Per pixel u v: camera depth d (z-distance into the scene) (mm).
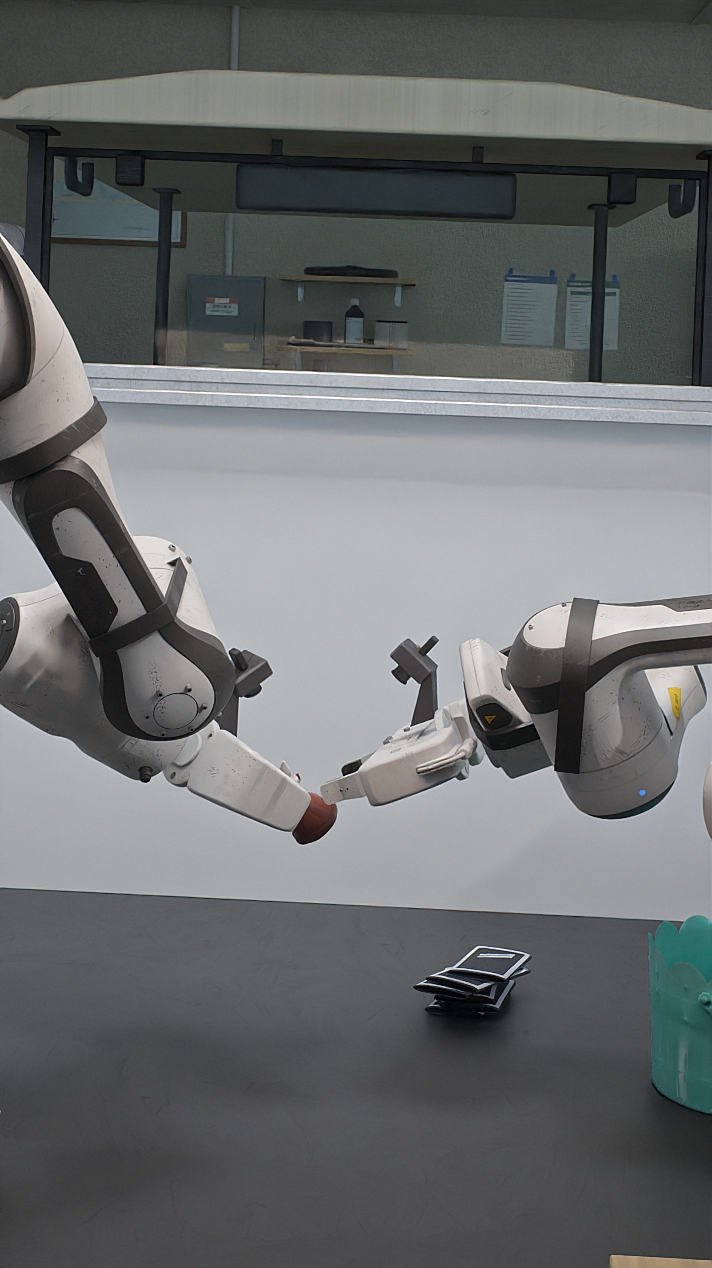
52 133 3202
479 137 3074
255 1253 1466
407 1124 1717
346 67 8773
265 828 2365
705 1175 1635
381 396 2266
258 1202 1552
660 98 8768
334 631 2333
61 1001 1996
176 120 3066
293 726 2349
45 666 1646
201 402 2266
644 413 2246
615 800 1689
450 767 1744
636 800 1689
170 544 1676
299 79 3055
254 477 2314
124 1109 1727
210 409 2307
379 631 2330
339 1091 1786
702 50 8739
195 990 2045
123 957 2143
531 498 2303
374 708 2342
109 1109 1725
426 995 2057
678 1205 1576
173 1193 1562
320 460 2309
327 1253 1470
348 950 2197
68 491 1491
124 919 2281
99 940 2199
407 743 1791
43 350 1473
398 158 3487
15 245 6510
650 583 2309
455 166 3173
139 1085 1783
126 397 2270
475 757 1858
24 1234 1482
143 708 1580
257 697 2346
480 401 2261
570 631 1641
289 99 3059
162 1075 1809
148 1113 1720
